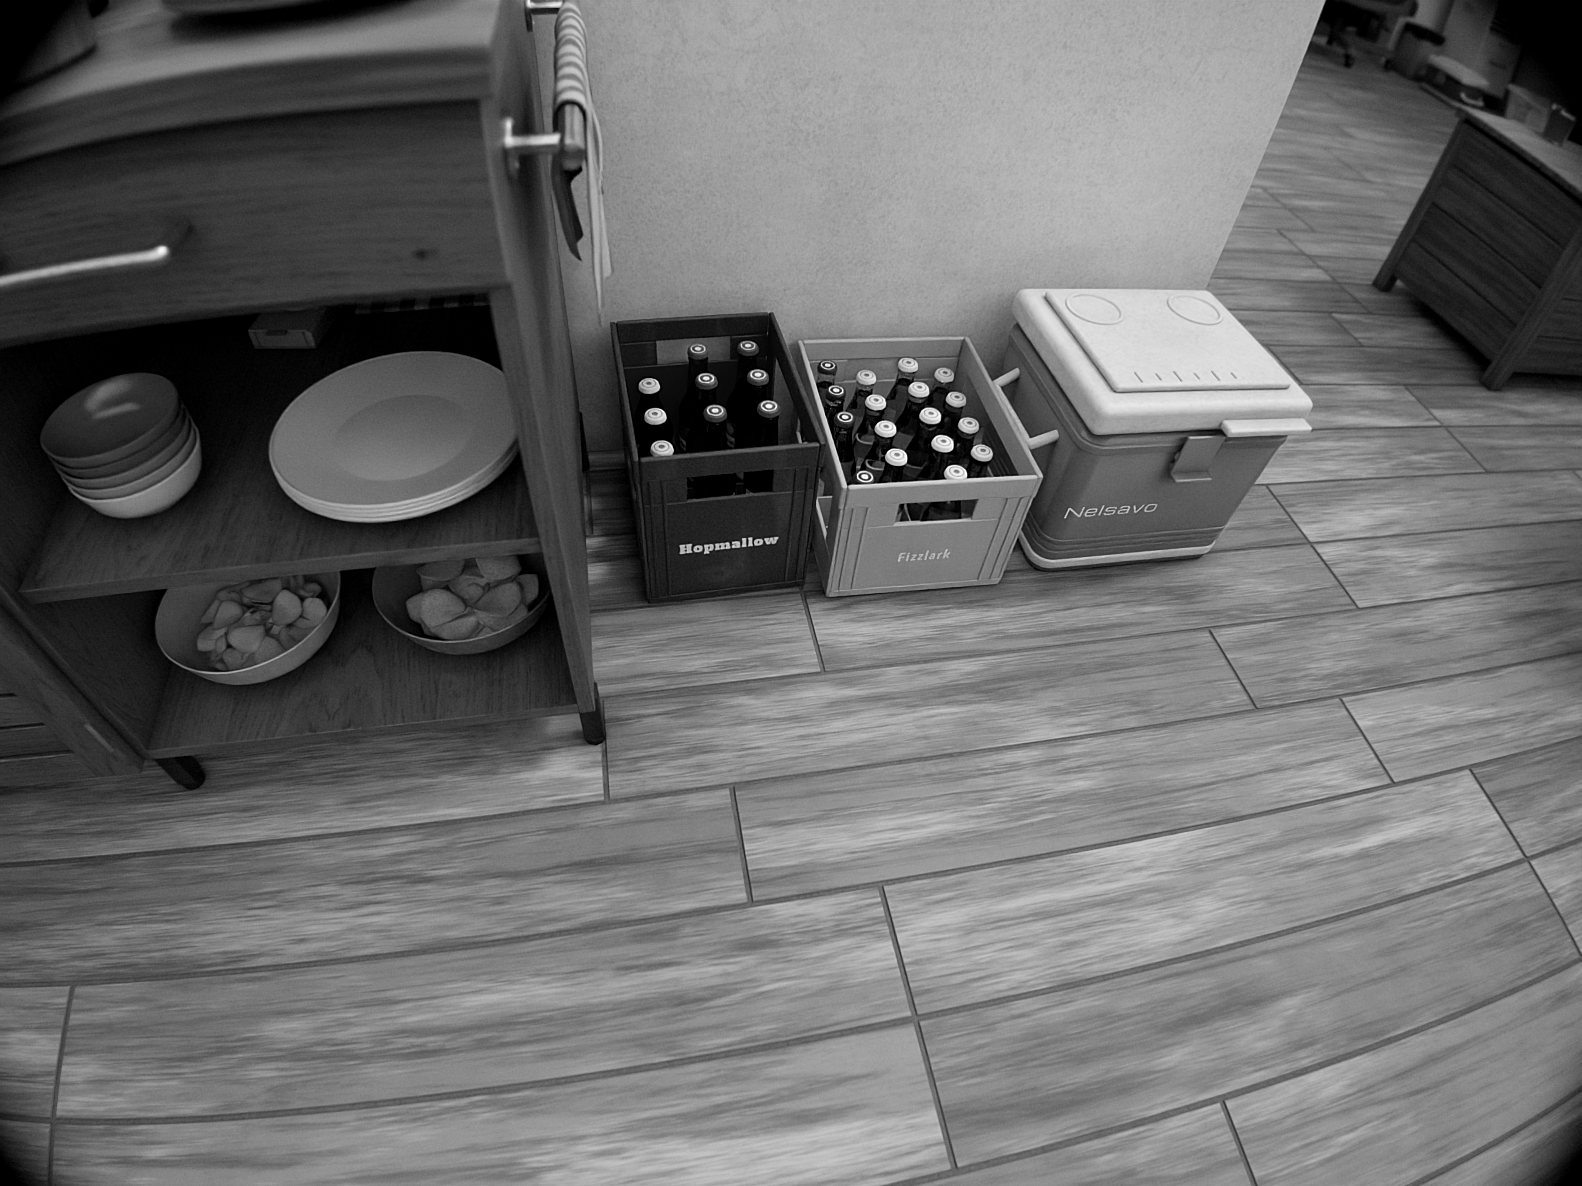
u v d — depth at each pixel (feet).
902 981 2.865
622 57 3.048
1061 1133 2.574
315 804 3.104
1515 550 4.645
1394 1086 2.687
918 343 4.202
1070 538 3.984
